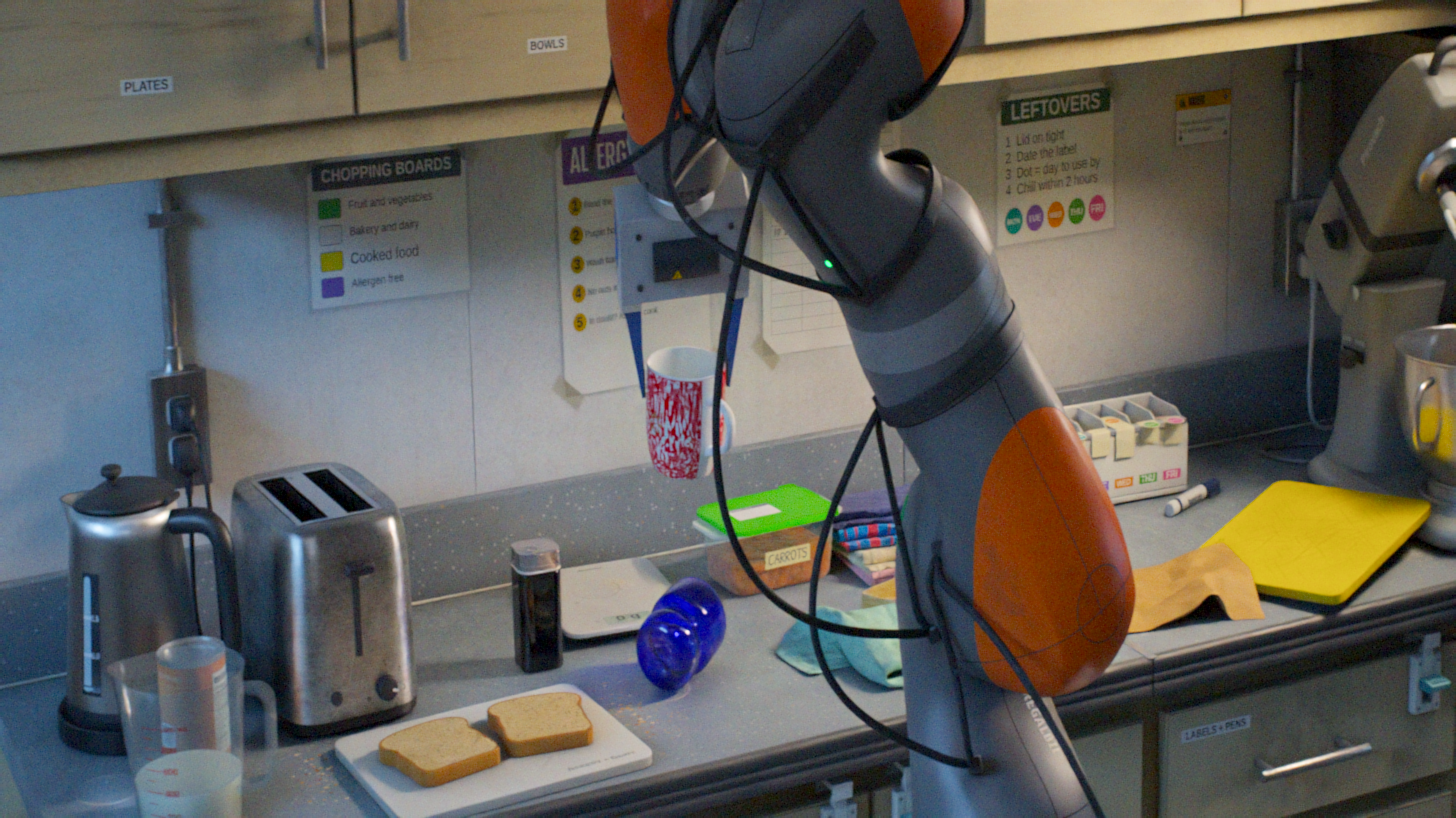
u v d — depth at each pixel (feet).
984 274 6.540
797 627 9.662
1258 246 11.989
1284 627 9.731
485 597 10.294
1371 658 10.119
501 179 10.182
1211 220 11.837
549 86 9.012
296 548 8.850
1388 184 10.729
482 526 10.313
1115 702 9.412
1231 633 9.672
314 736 9.006
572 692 9.207
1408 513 10.420
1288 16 10.528
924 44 6.287
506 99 9.011
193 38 8.405
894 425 6.667
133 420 9.664
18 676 9.546
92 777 8.729
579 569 10.372
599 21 9.058
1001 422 6.576
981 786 6.950
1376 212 10.828
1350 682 10.054
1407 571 10.253
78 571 8.895
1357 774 10.155
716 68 6.340
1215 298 11.925
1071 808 6.974
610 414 10.583
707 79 6.829
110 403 9.612
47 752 8.944
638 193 7.952
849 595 10.188
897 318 6.481
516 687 9.380
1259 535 10.435
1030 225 11.369
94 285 9.509
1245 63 11.773
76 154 8.355
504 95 8.940
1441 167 10.609
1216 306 11.935
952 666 6.836
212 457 9.830
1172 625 9.769
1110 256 11.609
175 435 9.613
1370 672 10.094
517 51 8.935
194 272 9.674
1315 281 11.906
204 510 8.930
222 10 8.434
